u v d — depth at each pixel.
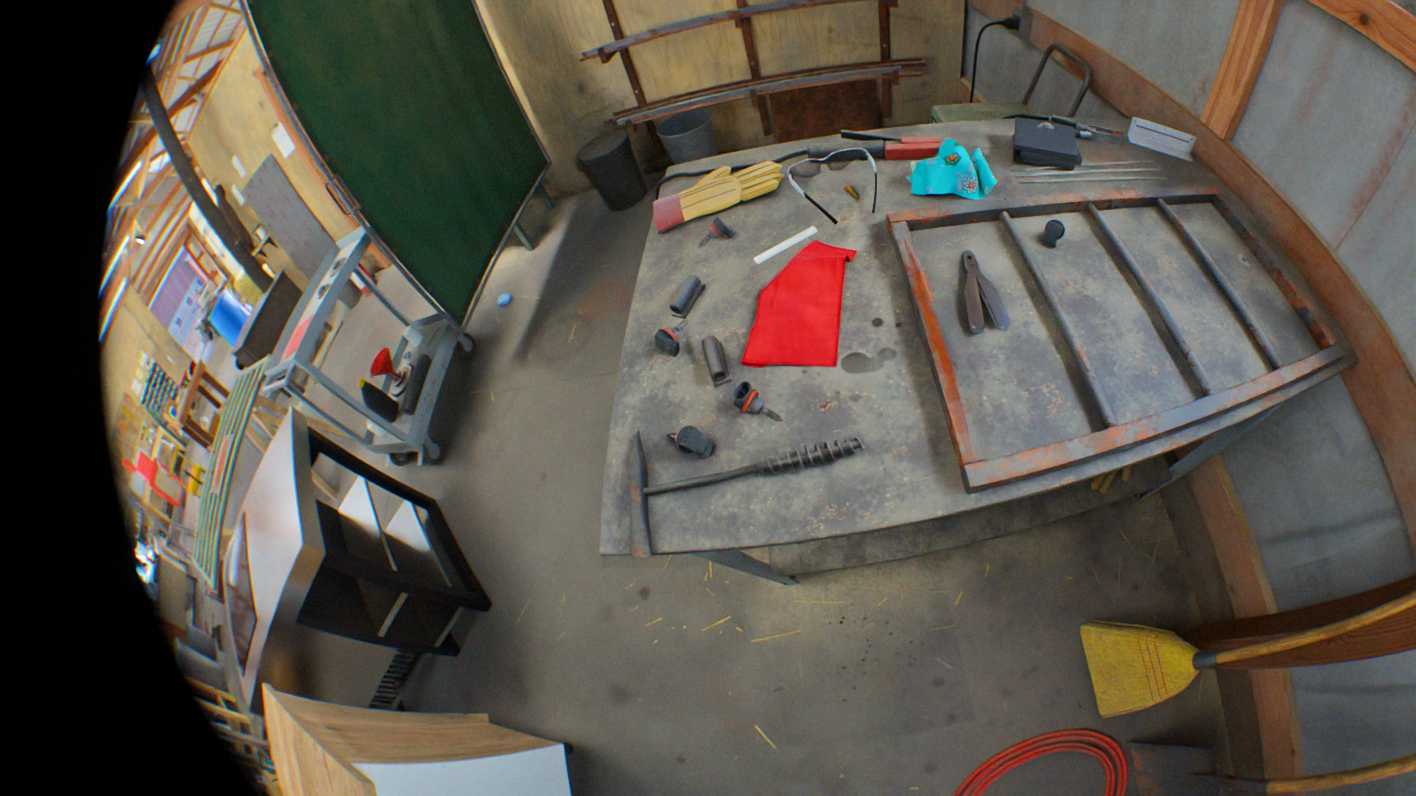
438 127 1.193
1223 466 0.890
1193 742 0.661
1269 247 0.613
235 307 1.687
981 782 0.721
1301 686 0.476
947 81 2.256
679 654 0.976
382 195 0.928
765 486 0.443
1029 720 0.820
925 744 0.813
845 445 0.450
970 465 0.418
